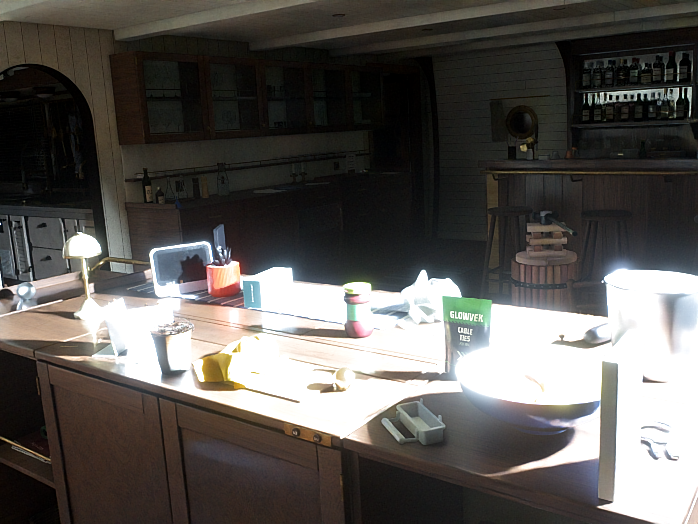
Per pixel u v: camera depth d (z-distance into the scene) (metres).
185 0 3.815
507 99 7.621
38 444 2.085
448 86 7.987
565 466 1.041
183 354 1.529
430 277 6.262
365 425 1.221
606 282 1.382
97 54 4.627
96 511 1.740
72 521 1.824
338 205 6.009
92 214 4.872
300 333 1.790
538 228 3.438
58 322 2.021
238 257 5.044
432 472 1.080
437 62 7.954
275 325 1.875
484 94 7.760
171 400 1.455
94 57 4.611
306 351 1.643
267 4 3.876
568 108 7.216
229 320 1.948
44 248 5.358
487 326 1.382
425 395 1.341
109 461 1.656
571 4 4.203
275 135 5.722
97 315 2.050
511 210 4.875
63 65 4.434
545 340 1.631
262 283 2.040
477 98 7.823
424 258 7.179
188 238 4.649
